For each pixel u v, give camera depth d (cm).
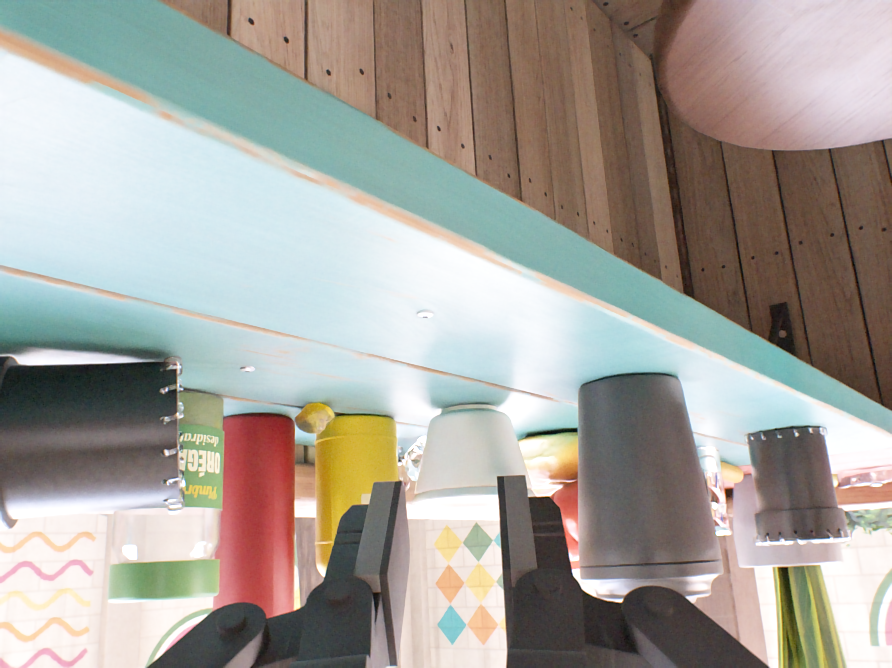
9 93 18.0
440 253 28.5
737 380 52.7
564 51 137.8
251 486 53.3
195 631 13.5
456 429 54.1
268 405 52.8
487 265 29.9
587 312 36.3
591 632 13.5
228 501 53.3
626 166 149.3
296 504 70.8
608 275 37.0
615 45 158.2
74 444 34.7
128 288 30.3
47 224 24.6
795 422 72.0
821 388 65.0
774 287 148.9
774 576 115.6
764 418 68.8
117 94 18.3
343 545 16.4
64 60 17.3
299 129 22.6
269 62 22.3
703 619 12.9
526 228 31.8
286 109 22.4
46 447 34.3
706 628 12.7
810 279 144.9
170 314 33.6
